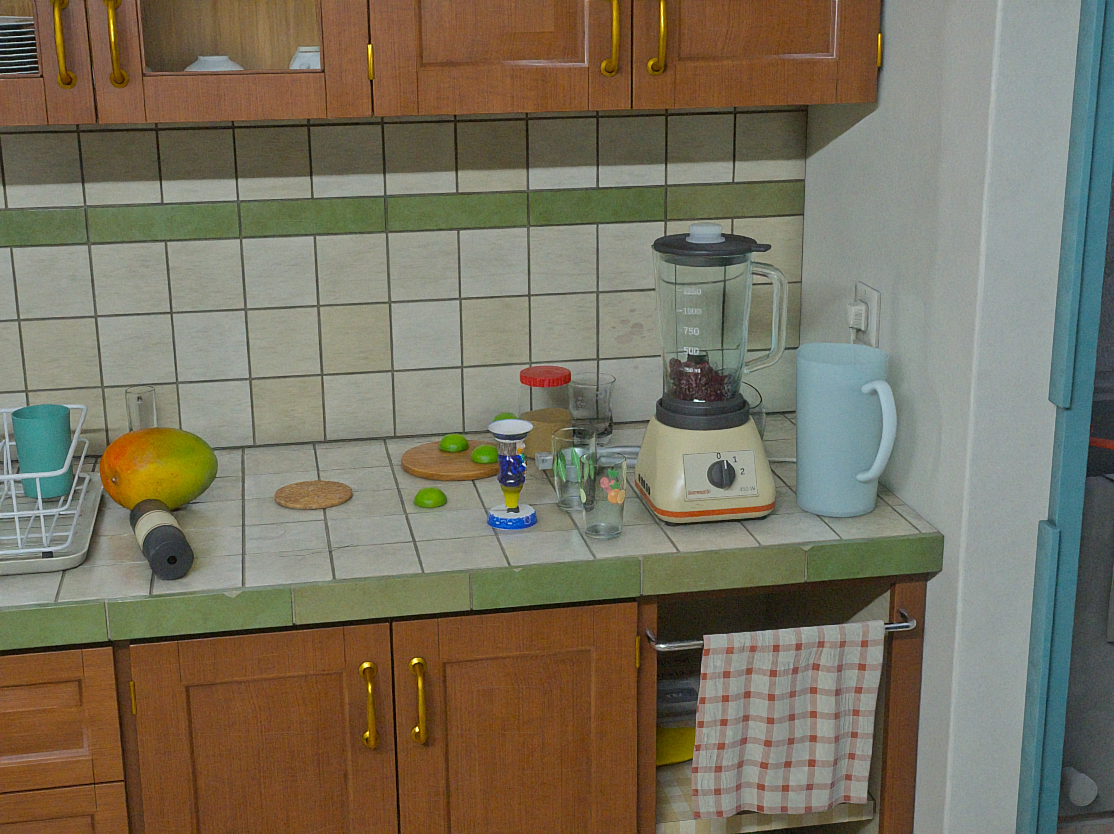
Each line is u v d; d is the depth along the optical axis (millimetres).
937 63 2057
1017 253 1974
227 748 2041
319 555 2069
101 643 1985
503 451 2140
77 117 2032
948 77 2027
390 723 2073
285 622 1983
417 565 2032
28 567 2009
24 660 1959
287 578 1995
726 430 2155
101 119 2038
